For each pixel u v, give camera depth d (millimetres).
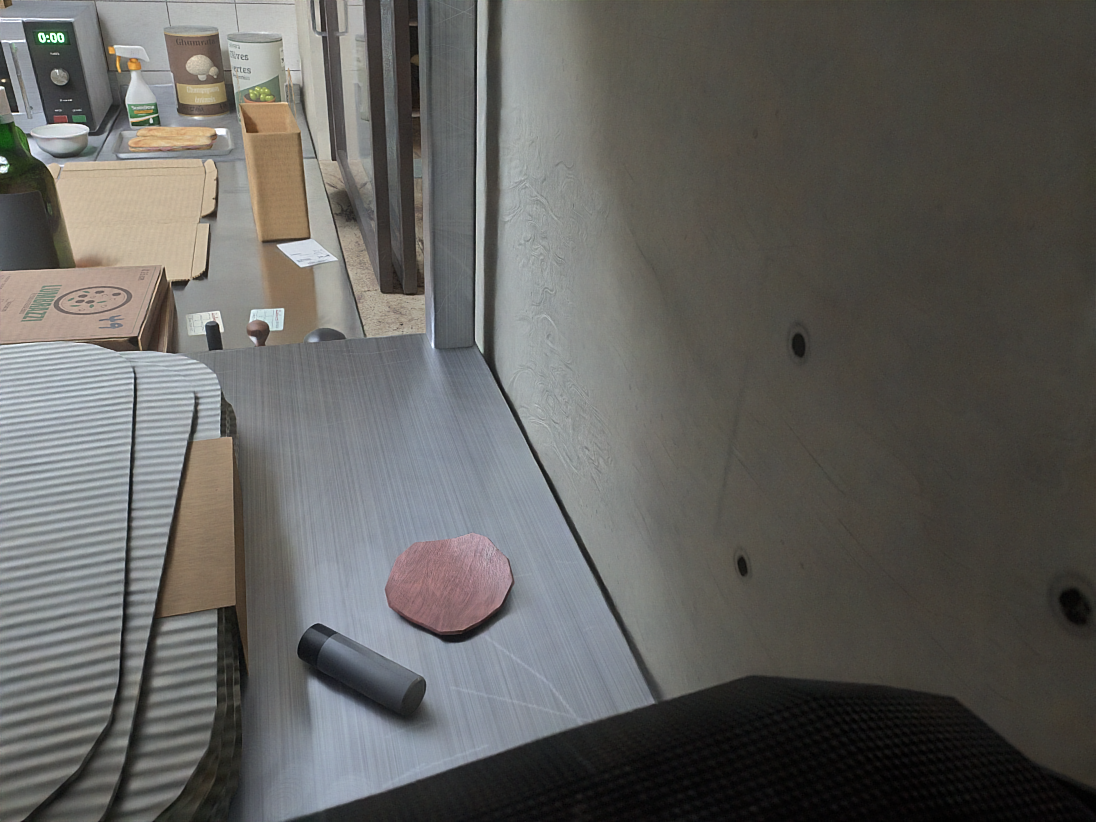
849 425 200
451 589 356
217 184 2103
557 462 436
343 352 537
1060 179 139
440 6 446
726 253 246
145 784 239
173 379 424
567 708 312
